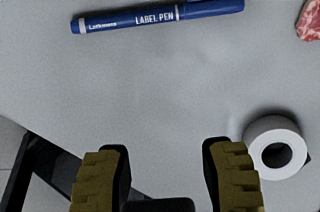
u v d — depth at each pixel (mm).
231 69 473
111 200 235
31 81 473
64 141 500
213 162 251
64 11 446
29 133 1468
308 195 535
